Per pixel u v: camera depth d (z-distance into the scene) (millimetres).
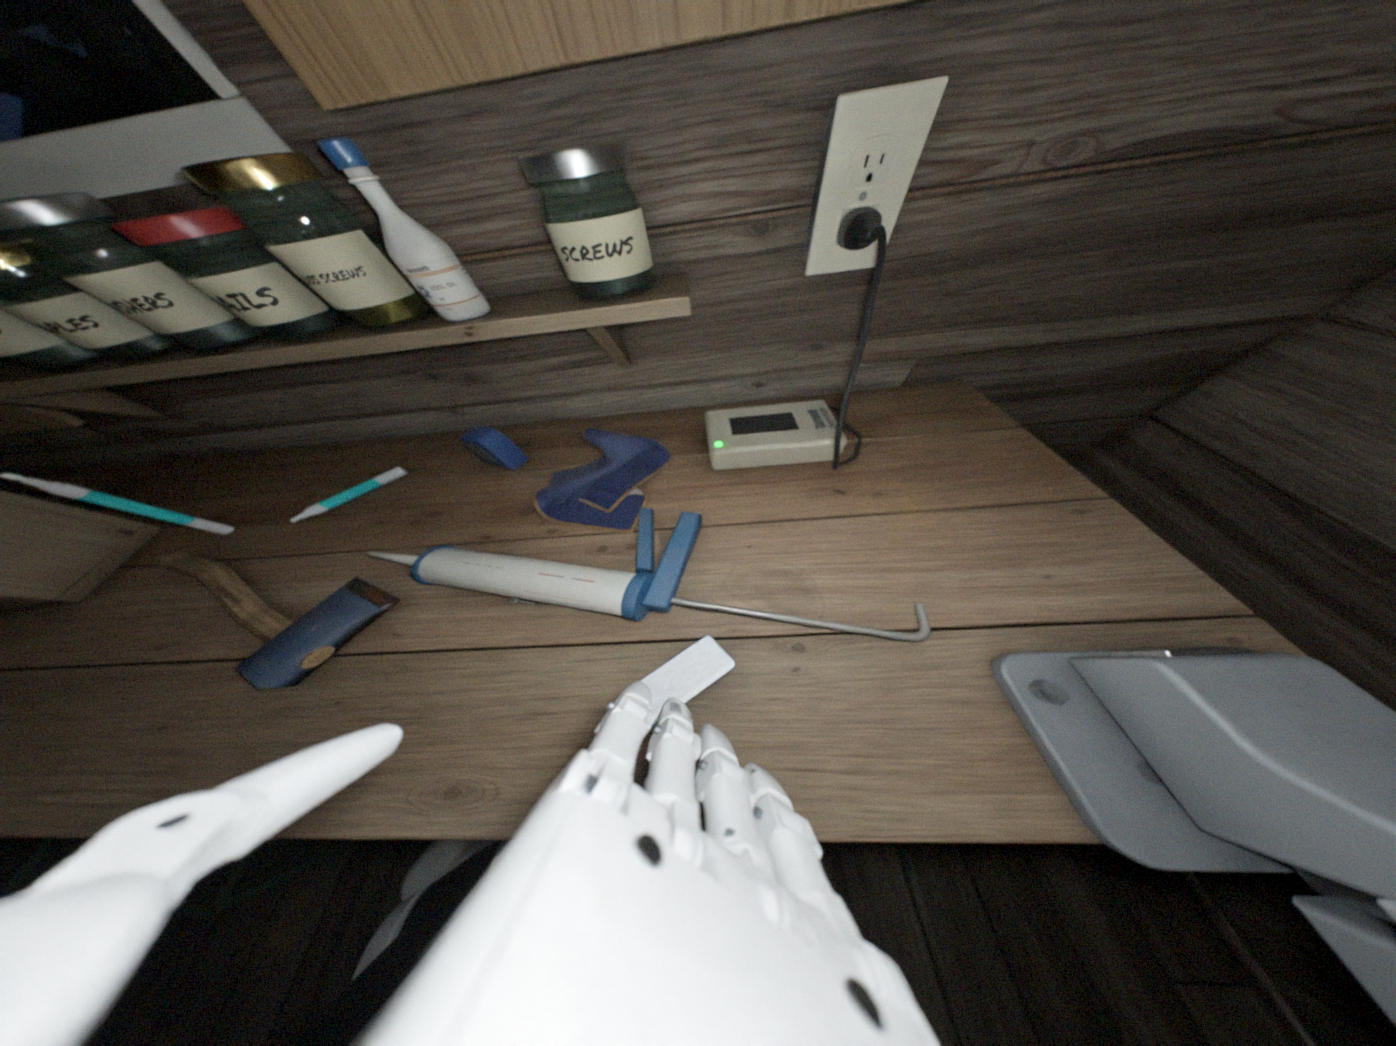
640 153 250
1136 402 531
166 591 364
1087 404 531
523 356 411
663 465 412
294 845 640
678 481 392
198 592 358
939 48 211
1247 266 342
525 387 456
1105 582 261
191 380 426
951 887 679
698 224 296
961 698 221
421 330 290
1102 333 410
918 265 330
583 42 196
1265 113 243
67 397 405
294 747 246
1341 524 400
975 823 183
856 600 273
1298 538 430
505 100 225
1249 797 144
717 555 317
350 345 300
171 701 280
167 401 457
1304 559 427
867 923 660
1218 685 160
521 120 233
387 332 296
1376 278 363
